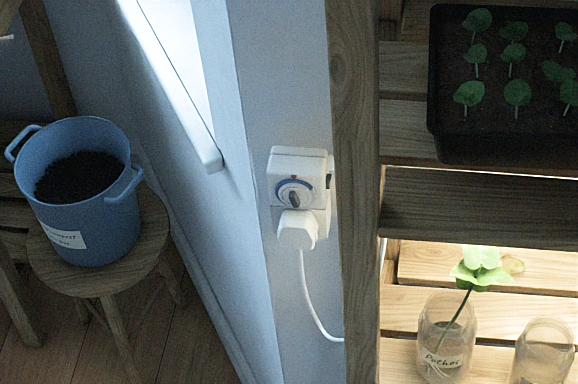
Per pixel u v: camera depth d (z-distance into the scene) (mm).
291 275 1445
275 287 1476
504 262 1238
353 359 954
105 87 2371
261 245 1406
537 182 811
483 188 811
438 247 1272
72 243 1846
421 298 1223
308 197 1166
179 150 1866
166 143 2017
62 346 2278
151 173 2440
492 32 876
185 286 2366
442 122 807
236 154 1332
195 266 2247
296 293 1479
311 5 1054
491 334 1181
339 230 802
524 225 784
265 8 1067
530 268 1239
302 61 1119
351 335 921
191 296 2346
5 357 2268
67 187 1873
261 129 1216
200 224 1973
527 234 778
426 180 821
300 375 1669
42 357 2262
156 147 2217
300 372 1661
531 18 879
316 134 1208
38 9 2121
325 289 1459
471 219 792
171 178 2159
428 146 846
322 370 1644
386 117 872
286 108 1181
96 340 2283
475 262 1053
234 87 1187
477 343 1511
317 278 1441
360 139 716
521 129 797
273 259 1421
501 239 780
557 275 1229
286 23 1079
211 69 1281
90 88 2382
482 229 784
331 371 1643
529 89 786
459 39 870
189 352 2246
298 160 1162
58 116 2366
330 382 1672
